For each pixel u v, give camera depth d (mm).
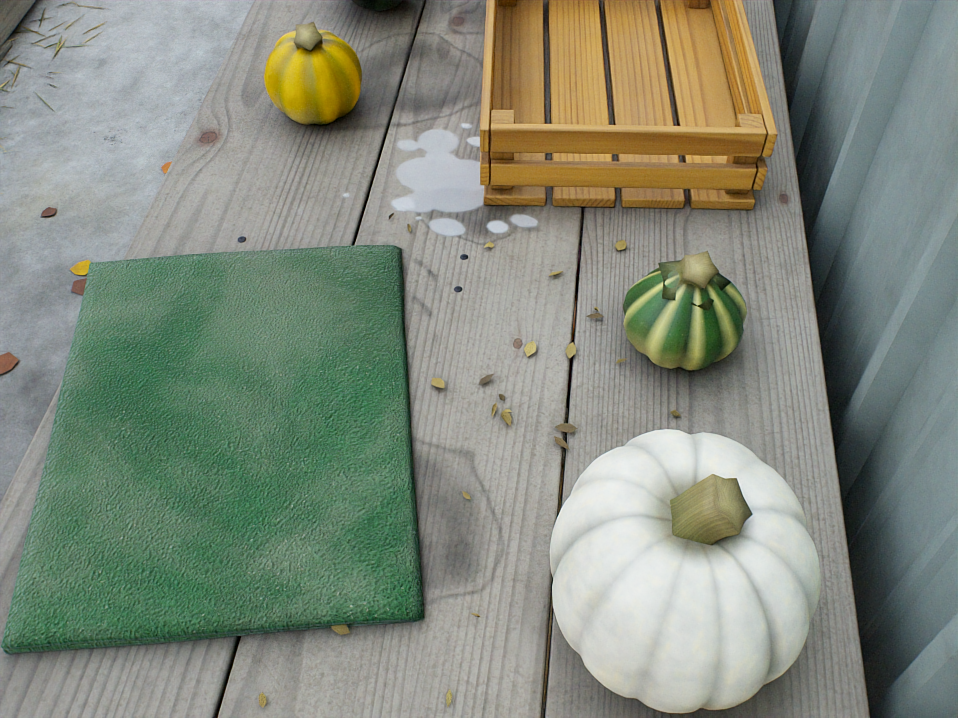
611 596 524
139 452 715
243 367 767
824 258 911
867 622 723
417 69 1042
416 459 721
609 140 836
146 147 2318
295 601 636
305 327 793
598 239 871
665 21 1076
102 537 669
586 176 868
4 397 1839
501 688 610
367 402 744
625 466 560
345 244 870
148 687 613
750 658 515
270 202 907
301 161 945
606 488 553
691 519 524
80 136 2349
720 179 865
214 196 914
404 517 681
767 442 728
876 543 719
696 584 512
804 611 532
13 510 697
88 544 665
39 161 2289
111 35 2632
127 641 626
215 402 745
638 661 526
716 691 532
